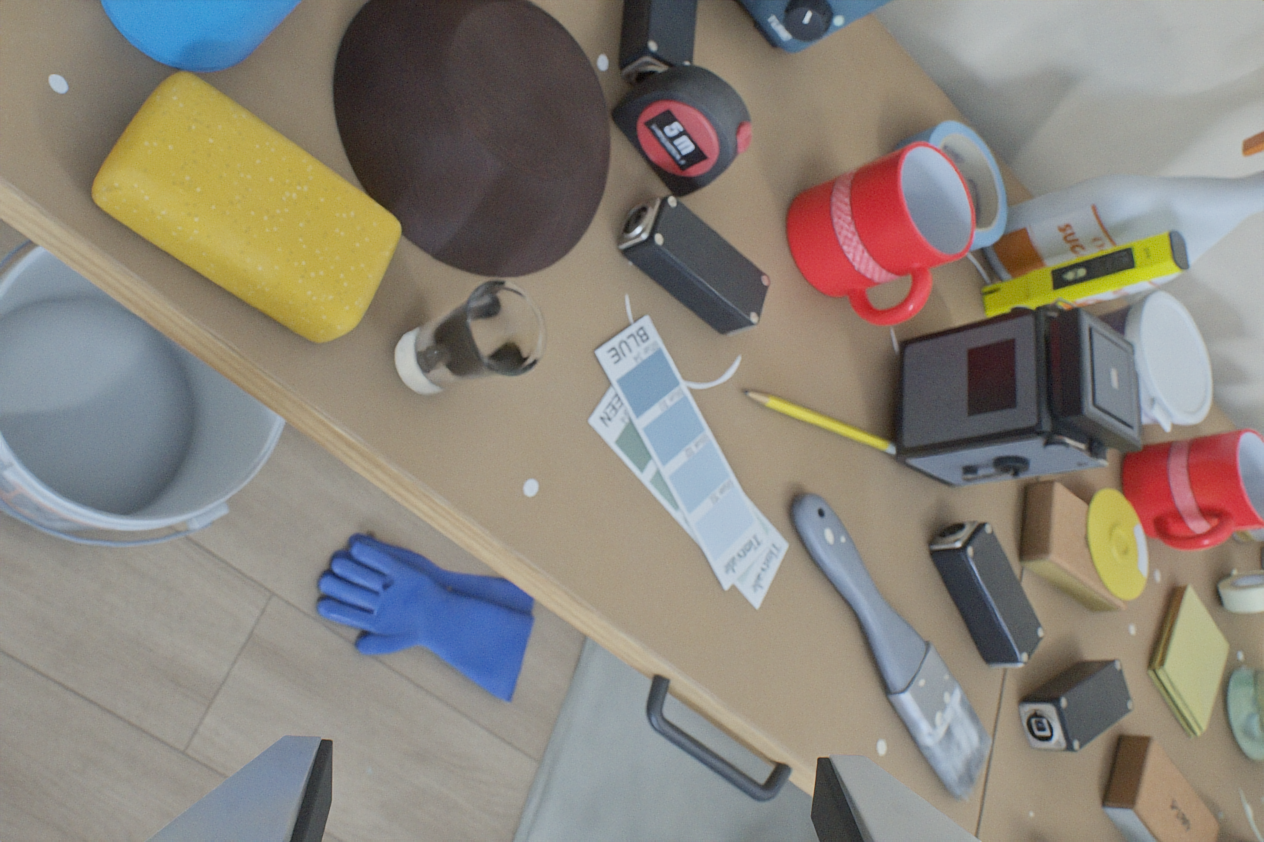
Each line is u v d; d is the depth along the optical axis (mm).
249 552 1288
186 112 492
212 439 1223
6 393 1172
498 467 597
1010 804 779
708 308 701
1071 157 993
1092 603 885
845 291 786
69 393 1210
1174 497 939
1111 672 838
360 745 1310
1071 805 820
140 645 1194
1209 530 906
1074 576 854
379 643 1338
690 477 674
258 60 571
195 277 523
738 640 667
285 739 187
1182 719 934
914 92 933
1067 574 852
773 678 677
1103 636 900
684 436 679
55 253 518
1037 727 804
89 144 508
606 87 717
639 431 659
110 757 1151
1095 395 695
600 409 647
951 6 923
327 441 569
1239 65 869
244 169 501
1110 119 949
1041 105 963
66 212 495
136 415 1246
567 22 710
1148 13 864
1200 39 865
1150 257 813
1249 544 1091
